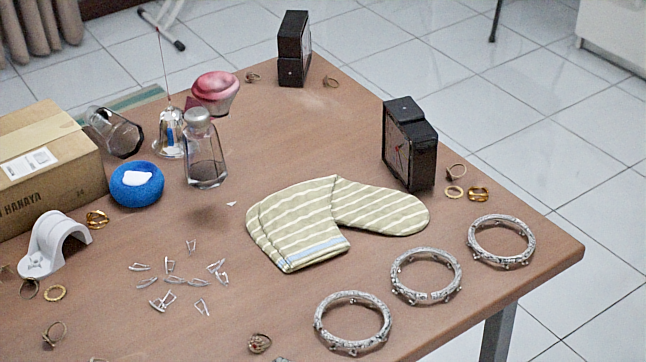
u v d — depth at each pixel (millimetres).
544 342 1672
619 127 2277
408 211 884
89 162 899
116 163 987
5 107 2444
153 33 2793
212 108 820
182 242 871
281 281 822
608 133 2256
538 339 1679
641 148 2196
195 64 2615
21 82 2558
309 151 996
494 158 2177
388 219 875
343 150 996
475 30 2750
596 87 2447
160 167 978
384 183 943
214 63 2617
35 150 895
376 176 954
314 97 1093
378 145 1003
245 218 900
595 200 2028
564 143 2223
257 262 844
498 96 2419
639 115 2323
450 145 2229
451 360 1643
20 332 775
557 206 2014
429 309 786
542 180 2097
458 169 960
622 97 2400
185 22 2851
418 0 2941
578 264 1850
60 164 875
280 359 738
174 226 892
